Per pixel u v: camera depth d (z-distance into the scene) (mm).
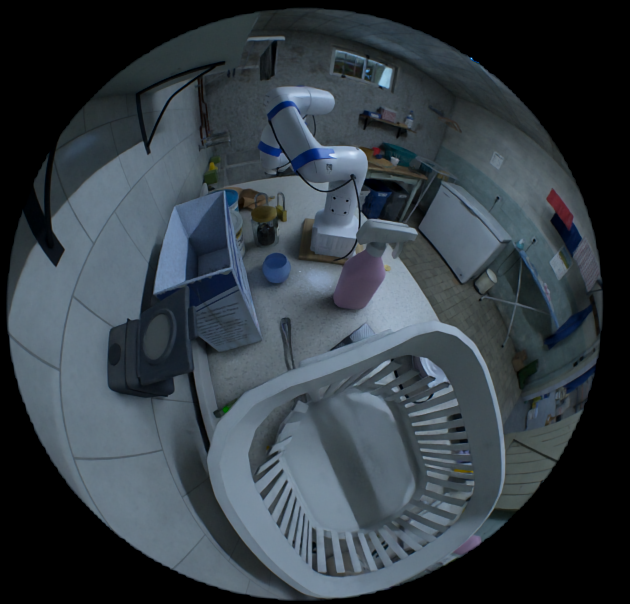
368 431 299
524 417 810
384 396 335
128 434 98
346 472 254
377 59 474
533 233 795
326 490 232
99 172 83
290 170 960
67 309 66
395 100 976
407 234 248
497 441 101
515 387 1067
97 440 51
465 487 110
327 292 456
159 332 125
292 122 225
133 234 200
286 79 734
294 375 149
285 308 428
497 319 1539
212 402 293
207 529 85
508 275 1356
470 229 1362
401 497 208
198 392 276
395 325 423
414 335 173
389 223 251
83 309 91
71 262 72
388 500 208
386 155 1540
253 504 106
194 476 162
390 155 1648
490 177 1084
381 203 1816
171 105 216
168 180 333
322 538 131
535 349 958
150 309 141
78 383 60
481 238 1261
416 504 164
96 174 78
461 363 184
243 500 100
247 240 533
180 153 399
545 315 805
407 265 1781
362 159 298
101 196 104
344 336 403
